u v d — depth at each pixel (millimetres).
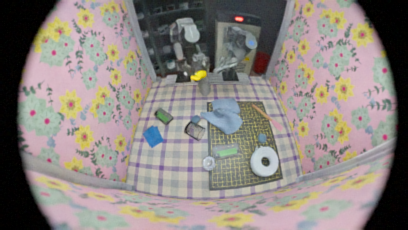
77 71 230
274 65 845
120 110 559
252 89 918
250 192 508
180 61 784
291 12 415
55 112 152
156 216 182
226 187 530
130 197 314
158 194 505
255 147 646
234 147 640
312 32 339
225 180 551
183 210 271
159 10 1096
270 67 871
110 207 145
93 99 346
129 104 652
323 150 386
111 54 416
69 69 189
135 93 719
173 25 1360
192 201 443
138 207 218
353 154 195
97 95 370
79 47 205
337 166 255
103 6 223
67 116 207
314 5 226
